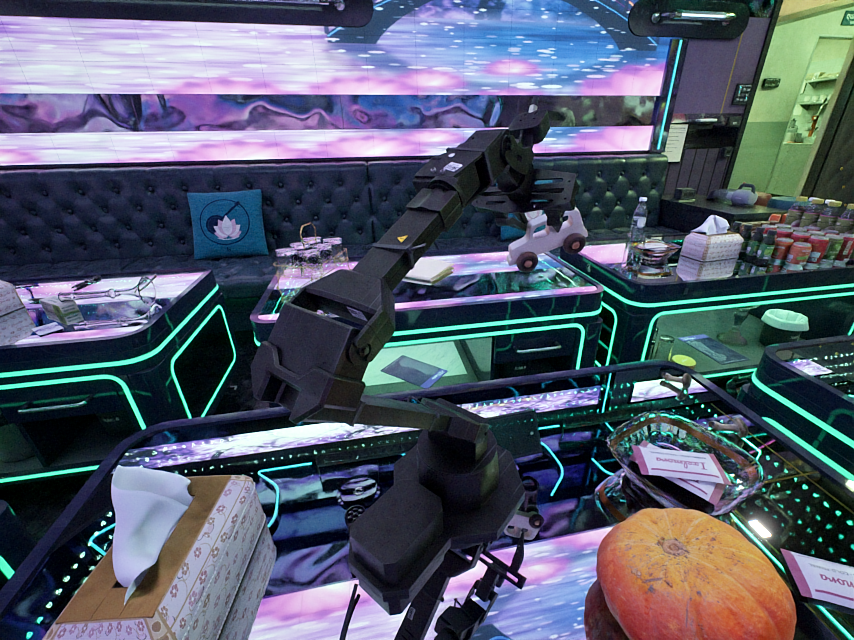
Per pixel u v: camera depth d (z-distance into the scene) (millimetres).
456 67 2565
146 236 2478
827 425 837
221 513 473
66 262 2370
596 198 2972
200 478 510
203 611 410
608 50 2698
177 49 2252
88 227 2408
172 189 2412
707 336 1965
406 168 2632
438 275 1536
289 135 2547
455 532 539
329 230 2691
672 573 387
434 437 595
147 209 2424
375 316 302
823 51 6222
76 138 2339
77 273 2206
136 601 376
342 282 340
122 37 2184
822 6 3594
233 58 2320
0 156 2306
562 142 2910
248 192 2449
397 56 2475
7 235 2331
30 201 2295
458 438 512
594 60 2709
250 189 2511
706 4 2670
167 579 394
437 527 523
